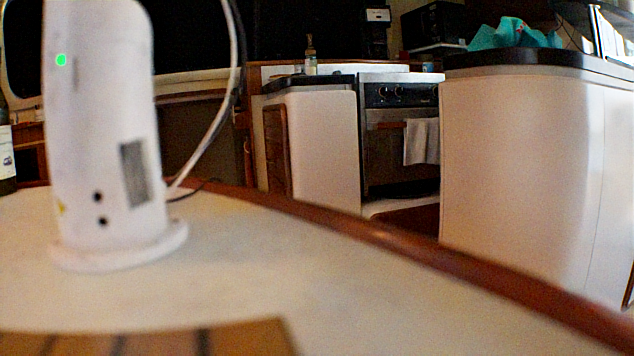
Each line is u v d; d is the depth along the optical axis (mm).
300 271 216
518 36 772
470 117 758
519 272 157
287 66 1803
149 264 231
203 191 457
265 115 1671
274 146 1511
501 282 157
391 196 1533
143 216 245
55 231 304
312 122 1329
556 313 124
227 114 408
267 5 1949
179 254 249
